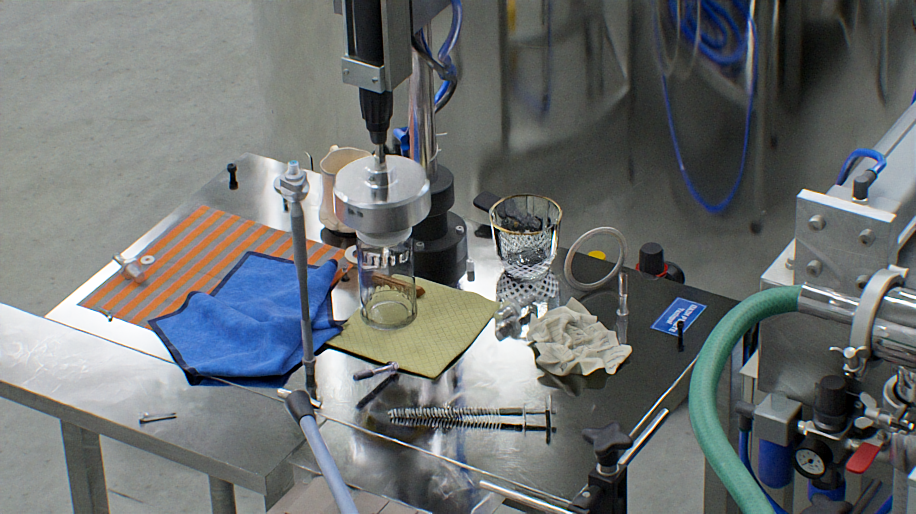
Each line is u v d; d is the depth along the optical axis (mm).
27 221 5075
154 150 5272
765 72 4150
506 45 4109
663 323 3268
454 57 4157
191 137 5308
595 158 4195
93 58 5587
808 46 4159
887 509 2946
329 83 4366
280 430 3119
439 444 3086
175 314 3317
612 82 4115
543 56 4103
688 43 4084
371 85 3077
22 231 5046
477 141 4228
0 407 4589
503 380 3184
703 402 2660
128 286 3376
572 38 4077
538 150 4202
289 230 3471
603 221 4260
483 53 4131
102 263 4946
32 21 5730
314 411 3147
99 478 3476
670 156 4195
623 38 4071
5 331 3305
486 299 3317
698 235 4288
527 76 4130
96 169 5221
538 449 3072
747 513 2557
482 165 4250
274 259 3410
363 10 3035
